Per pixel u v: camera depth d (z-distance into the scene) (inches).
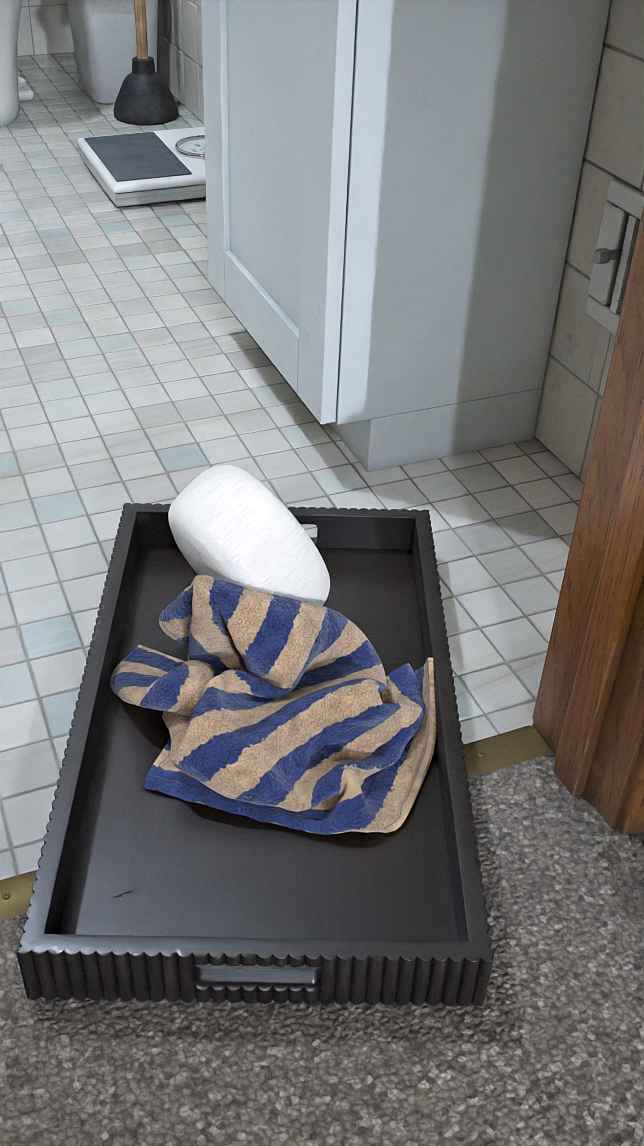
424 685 36.58
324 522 42.92
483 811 34.23
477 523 46.51
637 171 41.11
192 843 32.05
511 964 30.04
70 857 30.95
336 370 45.42
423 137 40.61
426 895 30.87
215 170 52.79
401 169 41.05
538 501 47.88
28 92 92.54
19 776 34.77
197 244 69.30
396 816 32.67
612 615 30.52
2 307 61.37
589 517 31.33
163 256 67.64
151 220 72.31
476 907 28.75
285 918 30.14
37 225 71.00
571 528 46.39
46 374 55.39
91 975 27.86
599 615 31.14
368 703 33.72
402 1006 28.96
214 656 36.74
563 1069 27.72
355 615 40.45
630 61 40.11
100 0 87.64
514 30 39.46
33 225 71.10
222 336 59.35
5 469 48.49
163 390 54.51
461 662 39.63
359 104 38.91
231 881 31.04
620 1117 26.78
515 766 35.73
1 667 38.70
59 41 105.49
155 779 33.45
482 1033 28.42
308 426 52.26
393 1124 26.49
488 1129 26.46
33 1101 26.62
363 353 45.34
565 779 34.99
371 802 32.99
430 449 49.85
